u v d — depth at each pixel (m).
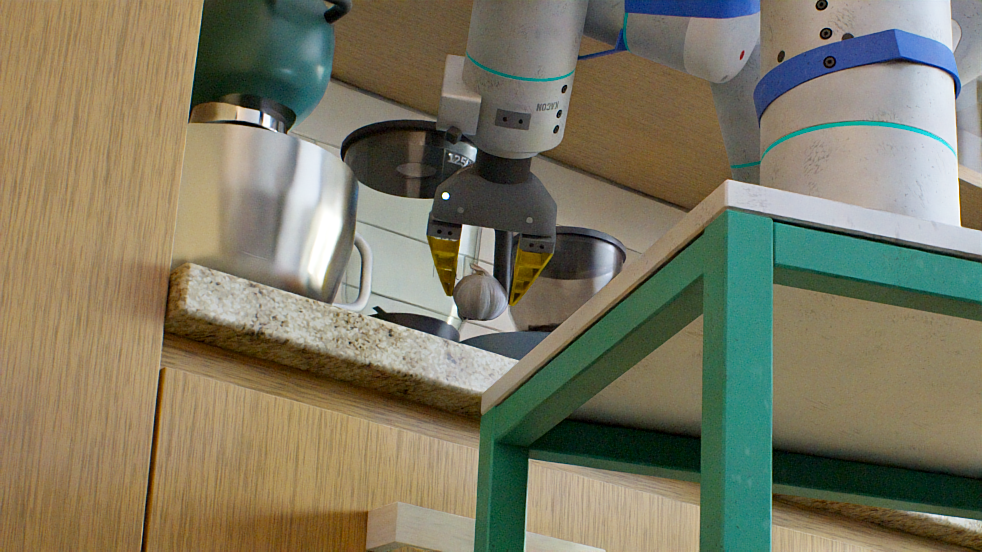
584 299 2.395
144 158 1.302
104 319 1.253
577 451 1.324
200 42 1.608
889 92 1.230
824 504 1.656
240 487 1.288
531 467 1.449
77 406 1.225
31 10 1.272
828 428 1.339
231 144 1.531
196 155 1.526
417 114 2.299
